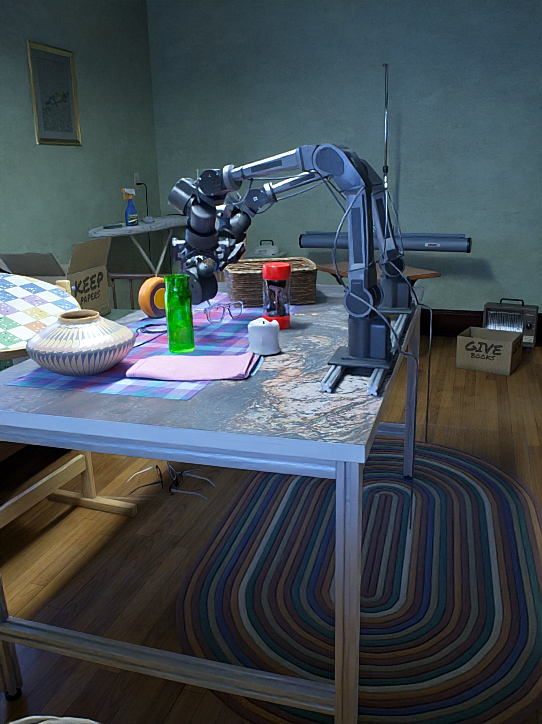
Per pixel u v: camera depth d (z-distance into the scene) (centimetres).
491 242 418.4
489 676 144.3
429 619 164.1
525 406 309.8
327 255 455.6
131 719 136.0
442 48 393.9
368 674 146.3
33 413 112.9
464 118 401.8
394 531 205.5
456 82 397.1
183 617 168.1
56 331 128.4
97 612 171.1
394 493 229.8
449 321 440.2
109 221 419.4
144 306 180.6
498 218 412.7
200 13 433.9
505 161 401.6
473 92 395.8
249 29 427.0
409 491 230.7
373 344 129.0
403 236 389.7
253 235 468.5
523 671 145.0
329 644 156.8
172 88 455.5
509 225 411.8
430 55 397.3
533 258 413.0
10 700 140.9
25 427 114.4
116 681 146.8
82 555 197.7
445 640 156.2
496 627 159.8
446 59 395.1
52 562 194.3
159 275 329.5
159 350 151.1
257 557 193.7
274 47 425.4
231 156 456.5
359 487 99.8
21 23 324.9
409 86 406.5
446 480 237.9
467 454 259.4
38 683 146.3
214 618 167.2
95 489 240.0
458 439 274.8
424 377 357.8
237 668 121.5
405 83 406.7
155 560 194.4
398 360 140.8
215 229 142.9
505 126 395.7
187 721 135.2
